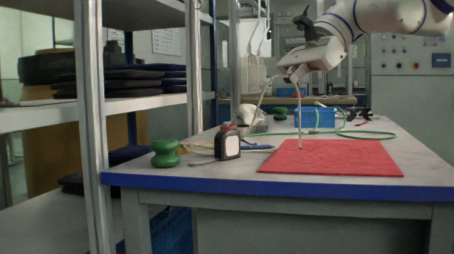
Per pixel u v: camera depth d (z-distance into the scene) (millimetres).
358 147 886
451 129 2801
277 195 625
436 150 2849
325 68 797
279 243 717
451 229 578
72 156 2435
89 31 708
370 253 672
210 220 749
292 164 727
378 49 2885
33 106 876
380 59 2890
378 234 664
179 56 5377
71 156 2434
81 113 733
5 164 2460
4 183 2450
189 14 1263
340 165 705
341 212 625
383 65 2867
